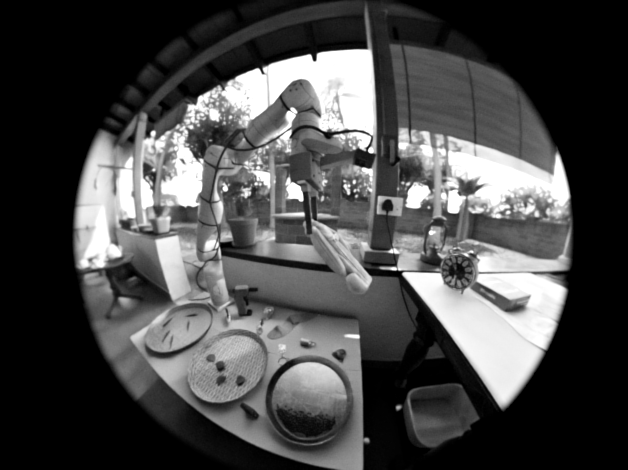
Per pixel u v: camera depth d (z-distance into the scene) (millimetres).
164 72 557
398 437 282
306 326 517
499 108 432
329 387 275
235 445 229
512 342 109
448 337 178
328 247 260
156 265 979
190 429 219
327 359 349
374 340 638
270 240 3962
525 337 103
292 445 134
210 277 506
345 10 340
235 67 855
